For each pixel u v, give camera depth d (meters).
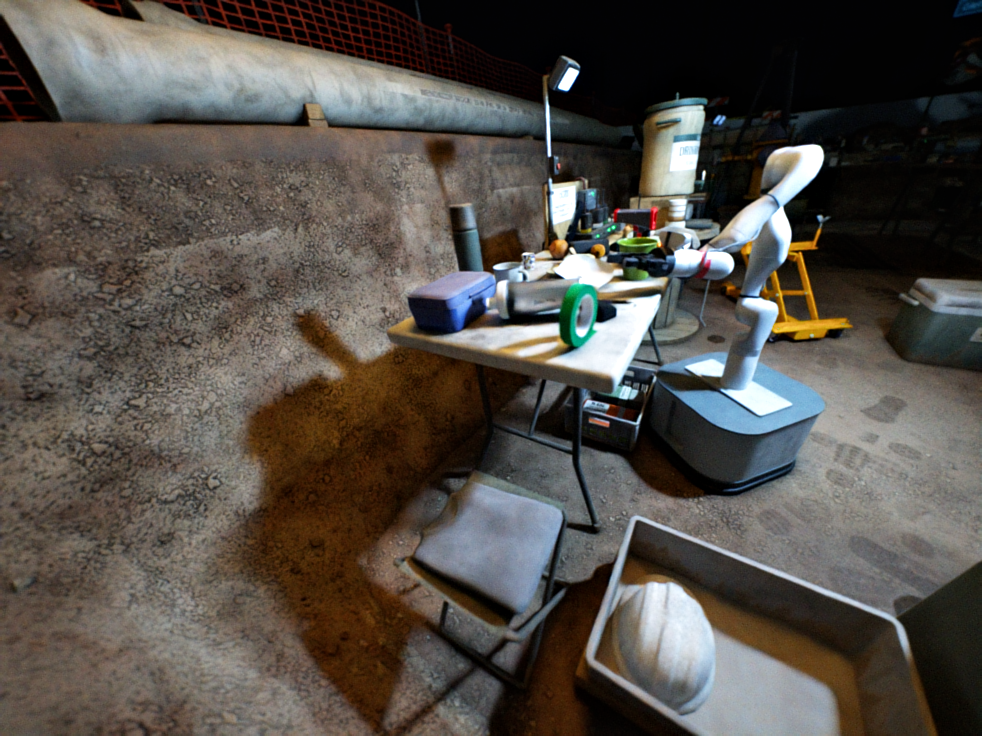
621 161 4.168
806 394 1.040
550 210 1.370
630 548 0.856
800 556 0.873
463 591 0.571
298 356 1.136
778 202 0.740
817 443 1.207
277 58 1.176
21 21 0.700
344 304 1.277
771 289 2.661
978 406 1.247
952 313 1.393
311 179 1.120
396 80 1.612
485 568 0.563
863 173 4.611
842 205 4.915
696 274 0.774
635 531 0.812
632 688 0.516
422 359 1.491
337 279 1.242
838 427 1.261
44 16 0.721
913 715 0.447
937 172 2.931
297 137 1.053
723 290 2.646
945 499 0.942
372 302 1.372
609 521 1.056
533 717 0.669
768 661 0.629
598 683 0.615
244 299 1.033
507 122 2.454
